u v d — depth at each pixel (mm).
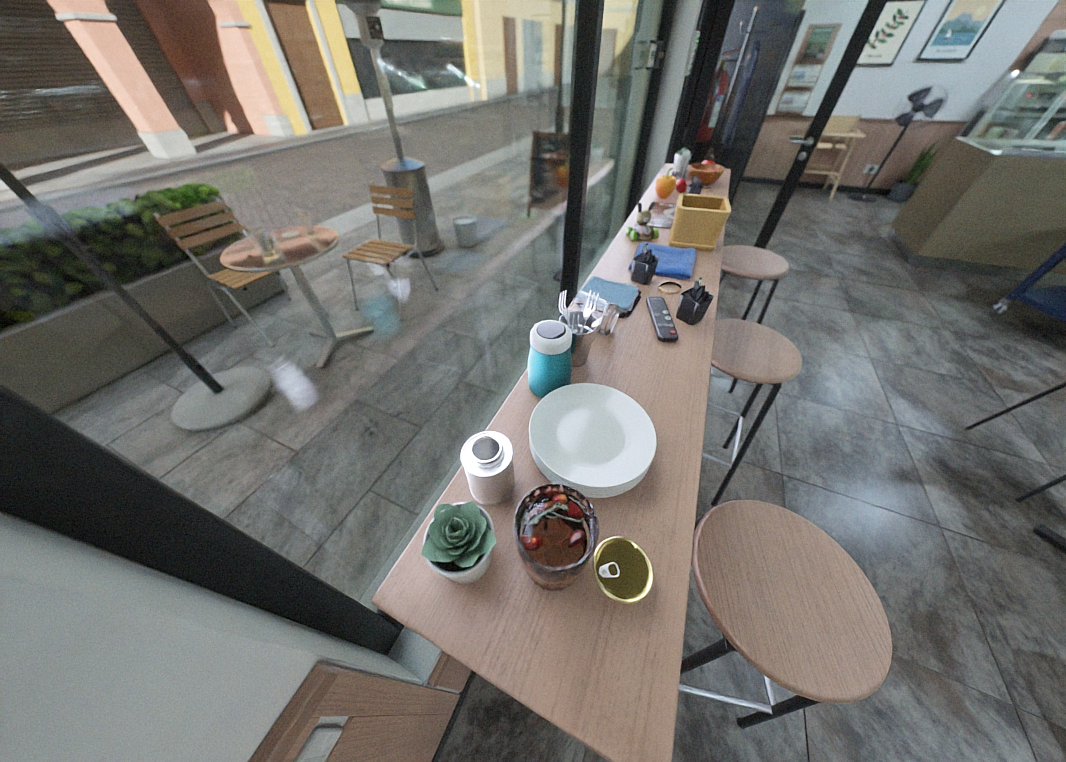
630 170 2019
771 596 639
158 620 211
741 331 1237
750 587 649
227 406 1882
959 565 1326
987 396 1961
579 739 309
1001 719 1022
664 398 608
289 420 1900
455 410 1937
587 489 444
